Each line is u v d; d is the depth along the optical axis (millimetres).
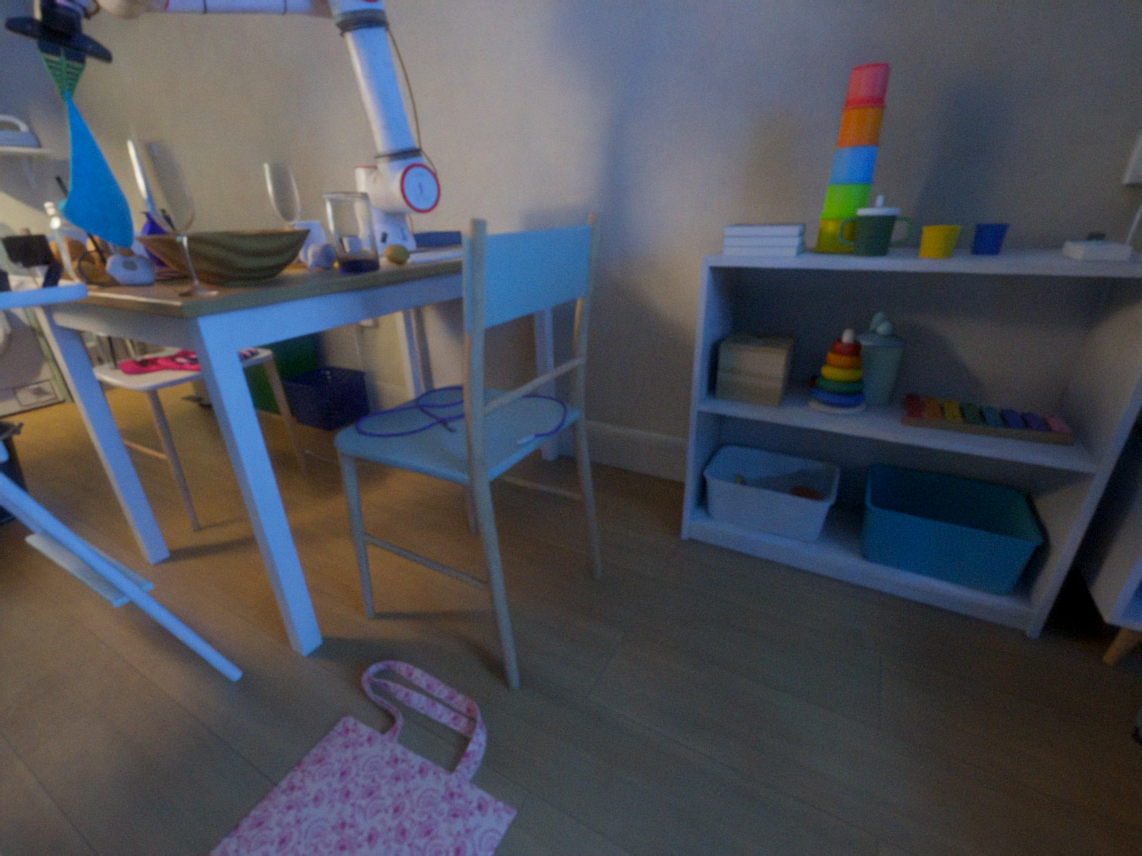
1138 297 895
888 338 1165
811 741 876
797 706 937
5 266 2369
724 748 870
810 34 1141
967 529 1065
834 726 900
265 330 900
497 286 744
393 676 1025
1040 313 1094
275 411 2366
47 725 948
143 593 908
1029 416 1047
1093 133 986
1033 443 999
